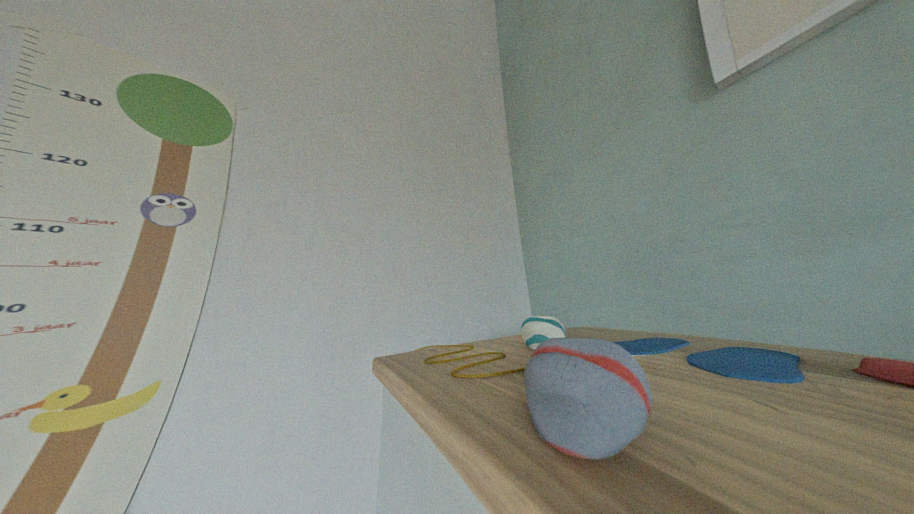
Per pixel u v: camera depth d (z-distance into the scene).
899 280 0.287
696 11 0.441
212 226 0.367
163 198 0.353
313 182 0.453
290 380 0.367
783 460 0.110
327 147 0.484
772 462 0.108
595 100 0.557
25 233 0.302
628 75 0.507
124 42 0.387
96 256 0.316
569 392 0.109
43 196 0.314
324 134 0.488
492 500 0.099
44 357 0.288
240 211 0.388
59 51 0.356
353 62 0.567
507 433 0.120
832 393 0.182
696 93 0.419
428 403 0.158
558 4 0.684
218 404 0.330
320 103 0.501
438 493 0.158
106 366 0.300
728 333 0.362
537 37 0.735
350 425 0.390
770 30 0.364
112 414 0.296
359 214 0.481
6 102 0.326
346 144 0.506
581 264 0.544
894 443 0.131
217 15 0.454
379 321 0.448
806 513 0.088
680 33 0.451
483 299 0.585
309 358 0.383
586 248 0.537
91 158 0.337
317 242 0.430
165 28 0.414
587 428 0.101
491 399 0.158
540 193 0.662
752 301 0.348
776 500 0.091
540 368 0.117
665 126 0.444
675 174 0.423
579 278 0.545
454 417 0.137
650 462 0.102
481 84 0.797
